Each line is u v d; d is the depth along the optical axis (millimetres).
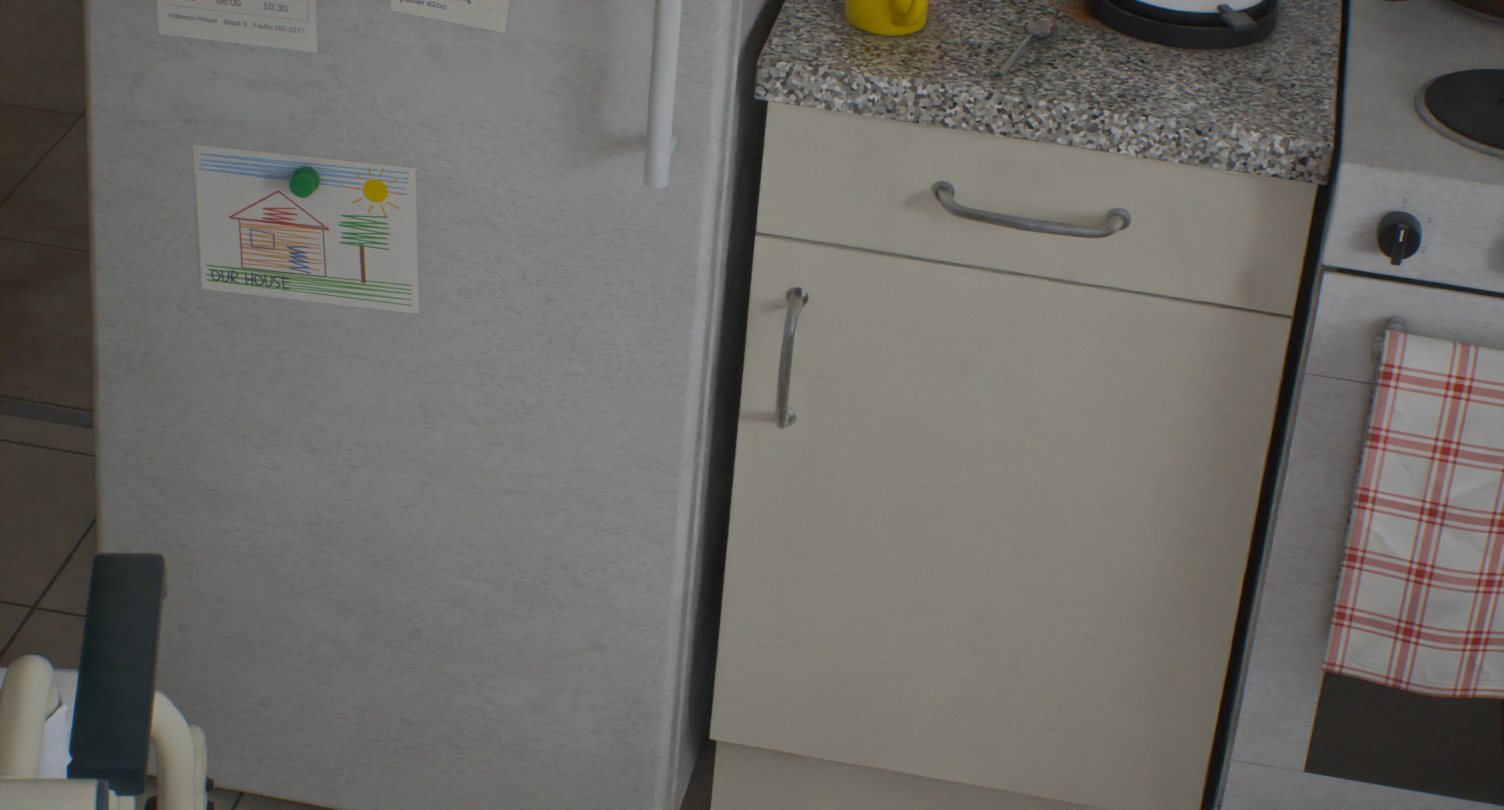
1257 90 2861
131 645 2311
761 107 3063
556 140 2847
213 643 3187
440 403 3002
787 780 3321
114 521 3138
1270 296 2883
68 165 4571
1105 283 2907
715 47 2776
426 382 2994
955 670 3139
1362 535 2822
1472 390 2732
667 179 2787
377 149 2885
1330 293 2790
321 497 3079
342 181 2907
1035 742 3162
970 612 3103
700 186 2843
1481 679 2872
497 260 2917
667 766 3167
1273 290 2880
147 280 2997
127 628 2329
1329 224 2768
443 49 2825
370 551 3098
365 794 3244
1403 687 2881
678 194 2851
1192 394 2945
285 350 3006
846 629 3139
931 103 2823
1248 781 3050
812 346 2995
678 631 3086
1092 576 3058
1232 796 3061
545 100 2831
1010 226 2847
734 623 3160
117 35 2879
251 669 3194
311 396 3025
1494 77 2904
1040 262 2909
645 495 3009
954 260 2924
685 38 2777
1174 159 2806
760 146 3102
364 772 3230
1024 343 2952
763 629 3157
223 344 3016
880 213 2915
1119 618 3075
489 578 3088
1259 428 2949
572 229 2888
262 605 3154
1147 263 2890
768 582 3130
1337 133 2873
